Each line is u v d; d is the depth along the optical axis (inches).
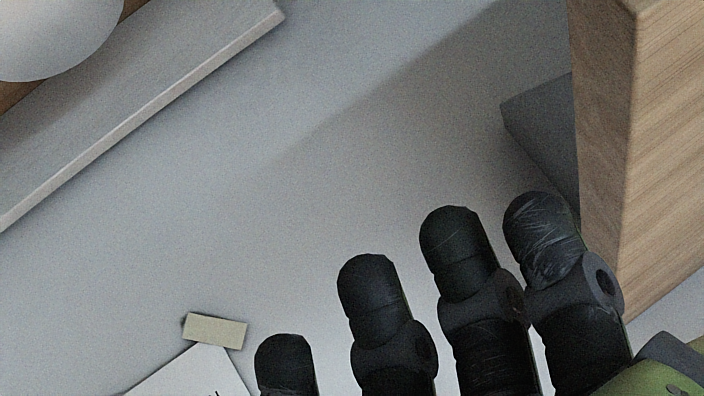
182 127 20.92
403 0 20.53
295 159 19.68
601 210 10.17
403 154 18.98
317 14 21.07
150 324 19.13
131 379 18.75
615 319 5.71
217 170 20.16
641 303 15.12
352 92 19.94
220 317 18.72
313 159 19.55
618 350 5.50
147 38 21.43
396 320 6.63
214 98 20.97
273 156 19.87
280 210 19.30
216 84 21.12
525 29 19.32
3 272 20.87
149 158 20.85
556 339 5.69
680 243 12.74
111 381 18.87
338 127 19.69
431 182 18.54
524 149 18.03
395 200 18.62
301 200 19.25
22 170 21.01
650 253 11.94
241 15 20.83
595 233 11.34
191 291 19.16
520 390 6.02
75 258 20.38
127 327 19.27
